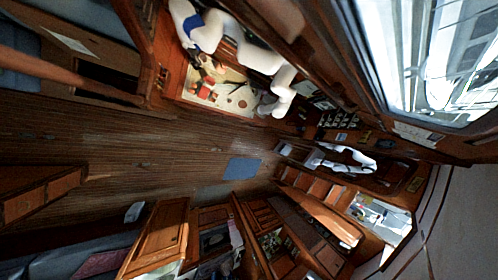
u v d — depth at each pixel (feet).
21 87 1.986
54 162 3.264
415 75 2.204
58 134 3.124
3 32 1.733
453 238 1.526
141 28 1.012
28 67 0.463
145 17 1.060
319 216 5.410
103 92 0.843
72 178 3.181
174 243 3.568
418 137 1.672
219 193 6.880
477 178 1.443
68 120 3.124
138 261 2.992
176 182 5.294
